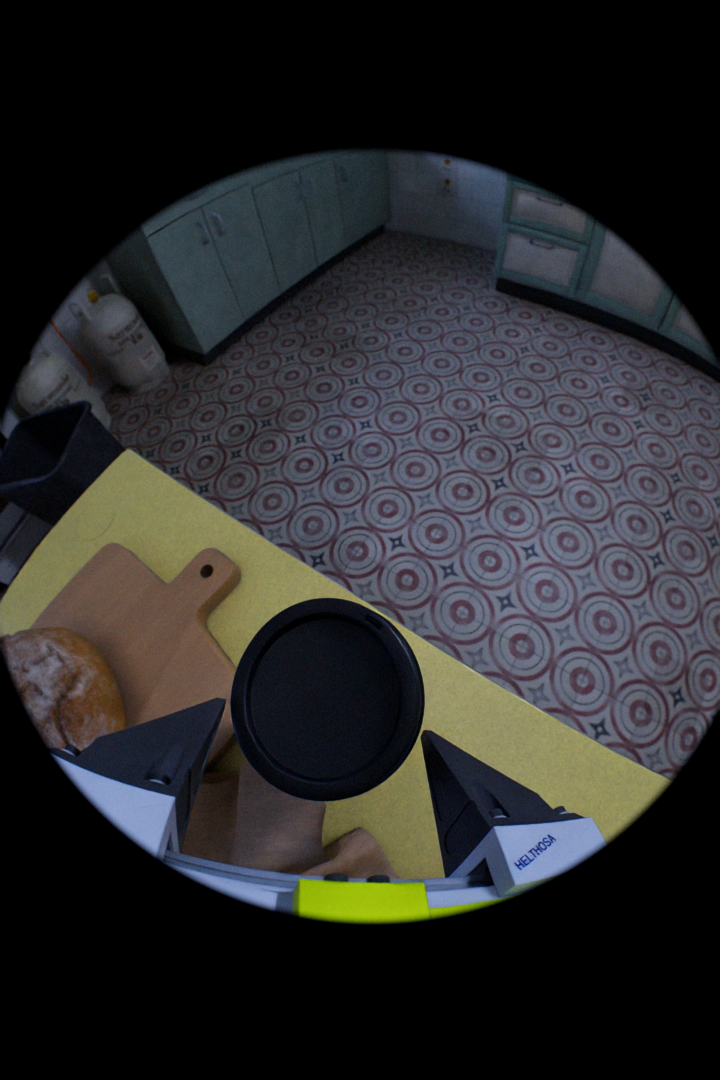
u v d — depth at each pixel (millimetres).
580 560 1077
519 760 243
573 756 239
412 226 2175
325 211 1703
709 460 1198
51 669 214
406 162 1770
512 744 249
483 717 260
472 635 1009
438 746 142
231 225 1334
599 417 1332
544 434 1313
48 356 1196
